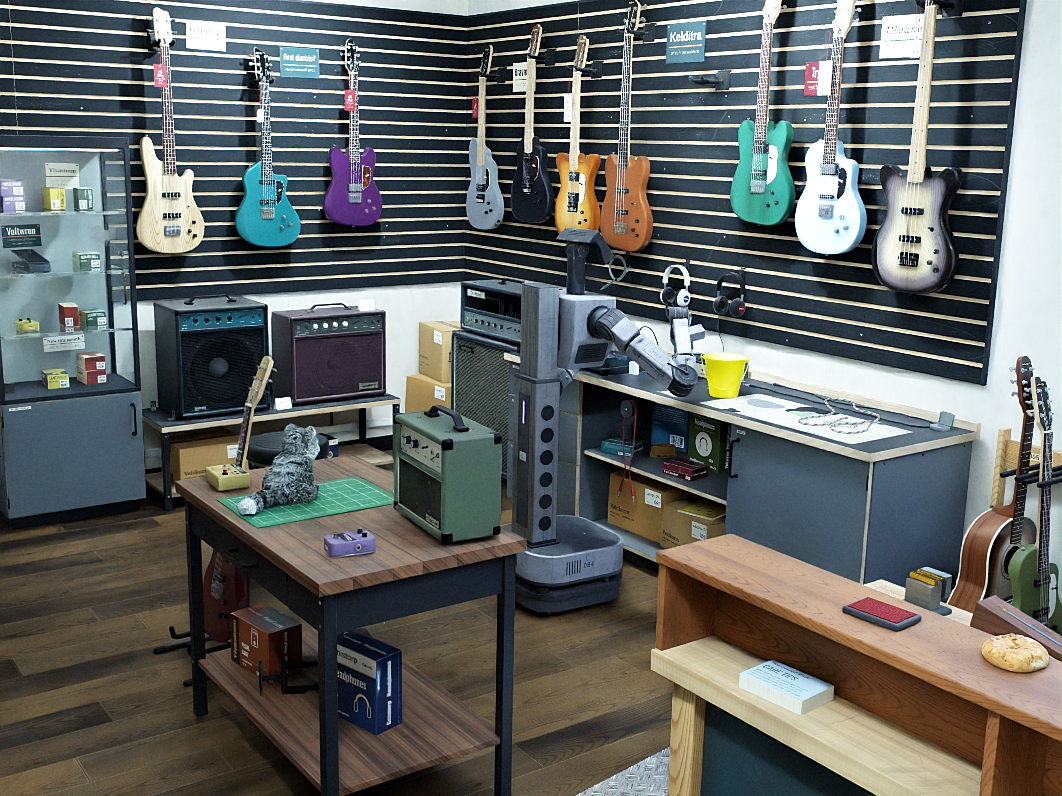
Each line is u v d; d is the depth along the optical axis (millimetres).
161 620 4394
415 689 3474
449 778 3349
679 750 2160
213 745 3502
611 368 5100
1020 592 3774
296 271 6320
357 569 2849
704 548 2130
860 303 4618
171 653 4117
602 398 5274
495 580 3097
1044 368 4017
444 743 3166
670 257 5467
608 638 4322
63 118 5493
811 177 4578
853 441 4039
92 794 3228
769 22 4661
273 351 6174
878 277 4372
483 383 6170
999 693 1584
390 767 3039
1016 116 4004
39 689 3829
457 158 6776
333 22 6184
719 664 2092
